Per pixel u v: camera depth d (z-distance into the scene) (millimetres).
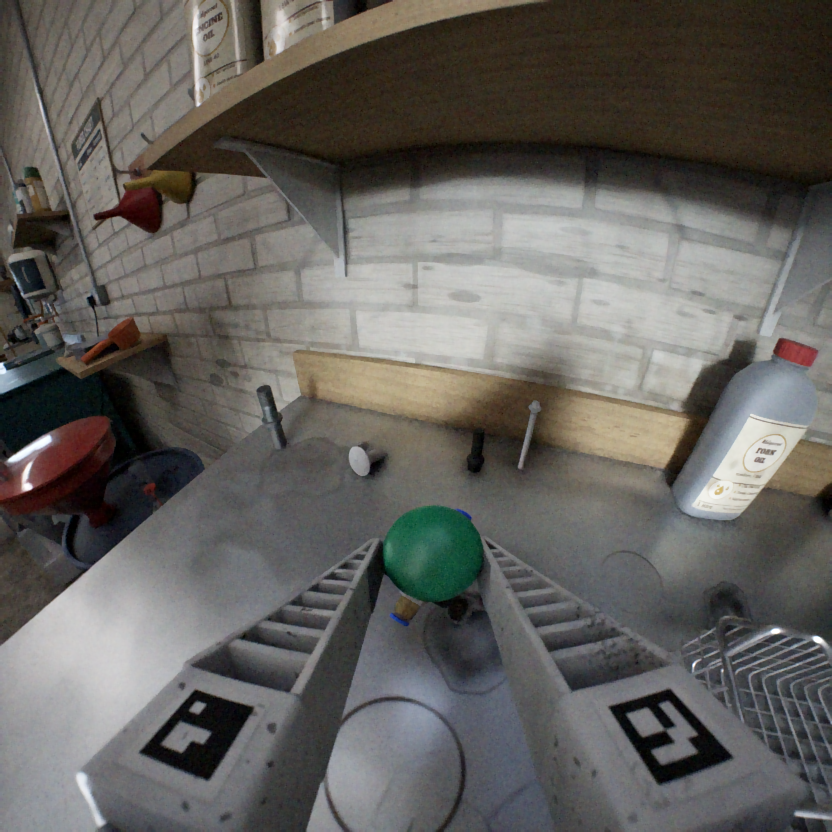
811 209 149
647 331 307
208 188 433
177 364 806
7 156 755
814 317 194
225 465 382
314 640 54
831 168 107
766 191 168
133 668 144
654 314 293
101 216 411
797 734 80
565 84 128
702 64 77
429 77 138
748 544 218
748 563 200
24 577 764
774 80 67
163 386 954
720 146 145
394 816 93
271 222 429
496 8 75
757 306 225
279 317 532
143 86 342
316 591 79
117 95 369
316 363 504
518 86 140
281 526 299
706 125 126
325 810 94
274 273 484
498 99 163
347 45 103
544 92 143
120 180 507
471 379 409
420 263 386
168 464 609
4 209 1189
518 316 375
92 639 152
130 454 1357
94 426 406
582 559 251
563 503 318
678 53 76
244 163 266
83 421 422
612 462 372
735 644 90
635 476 343
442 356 449
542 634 52
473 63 120
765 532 224
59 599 172
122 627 169
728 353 267
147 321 773
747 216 190
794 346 160
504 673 170
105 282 807
